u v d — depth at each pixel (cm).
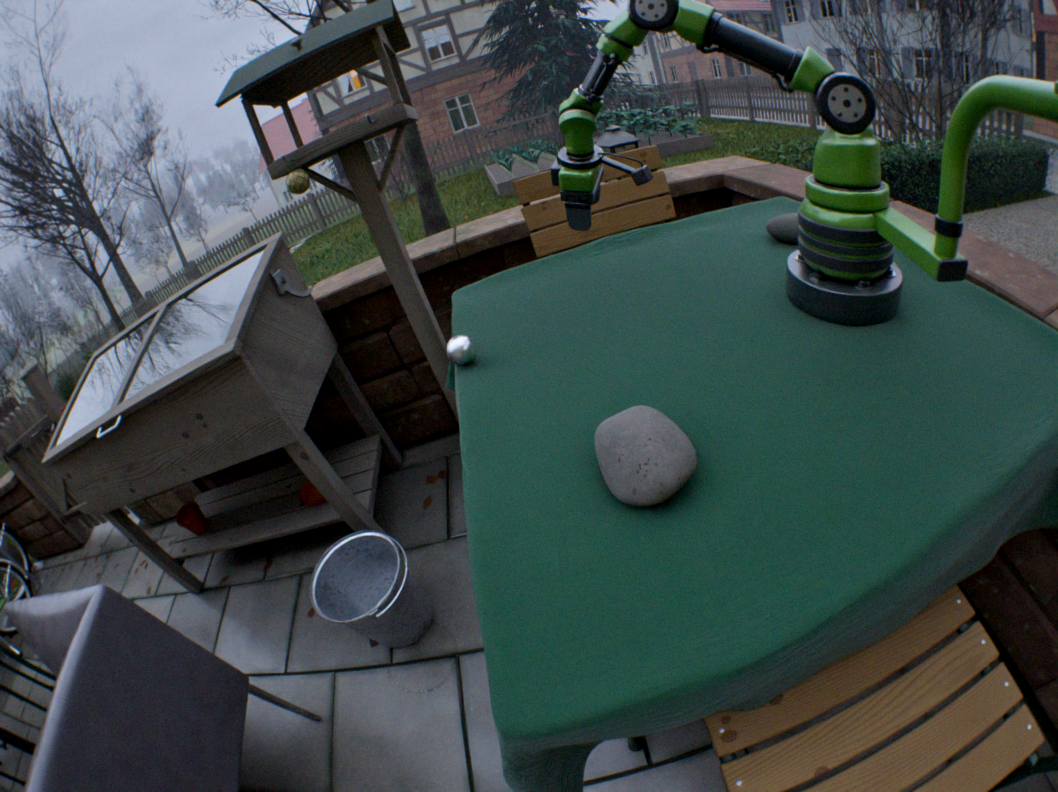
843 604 23.1
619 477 36.4
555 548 35.6
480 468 44.9
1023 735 19.7
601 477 40.6
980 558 33.0
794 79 36.4
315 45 62.0
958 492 25.1
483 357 63.4
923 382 36.3
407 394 160.4
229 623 117.4
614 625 28.7
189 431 89.6
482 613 30.8
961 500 24.2
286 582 129.5
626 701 23.0
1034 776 25.8
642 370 51.8
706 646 25.0
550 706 24.1
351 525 119.0
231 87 63.4
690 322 57.2
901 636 38.5
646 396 47.9
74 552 174.1
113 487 93.7
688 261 72.6
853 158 37.7
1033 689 39.2
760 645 23.5
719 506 34.3
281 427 94.7
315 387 114.8
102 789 23.5
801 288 50.8
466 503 40.5
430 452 167.8
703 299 61.2
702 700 23.2
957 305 43.5
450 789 69.4
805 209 46.8
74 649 34.2
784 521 31.1
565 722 22.8
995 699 25.3
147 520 173.2
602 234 116.6
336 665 100.8
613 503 37.8
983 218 209.0
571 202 64.5
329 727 84.7
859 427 35.4
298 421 100.4
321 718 87.1
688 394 46.3
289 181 74.6
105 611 43.5
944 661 33.0
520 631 29.6
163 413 85.0
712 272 67.3
